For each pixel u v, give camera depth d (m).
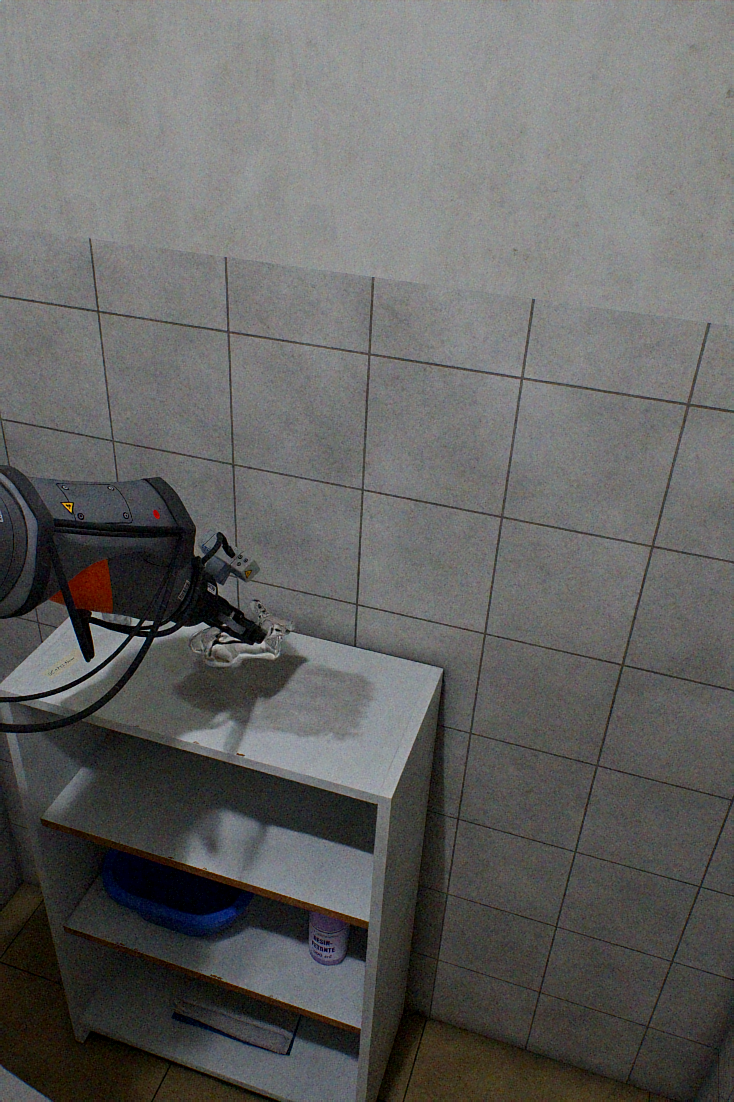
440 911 1.706
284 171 1.100
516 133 0.999
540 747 1.428
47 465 1.455
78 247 1.240
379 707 1.324
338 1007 1.524
